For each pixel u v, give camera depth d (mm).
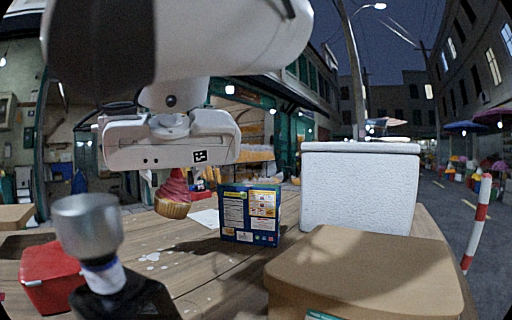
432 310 54
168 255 306
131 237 350
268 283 150
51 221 1412
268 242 366
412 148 281
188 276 250
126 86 59
